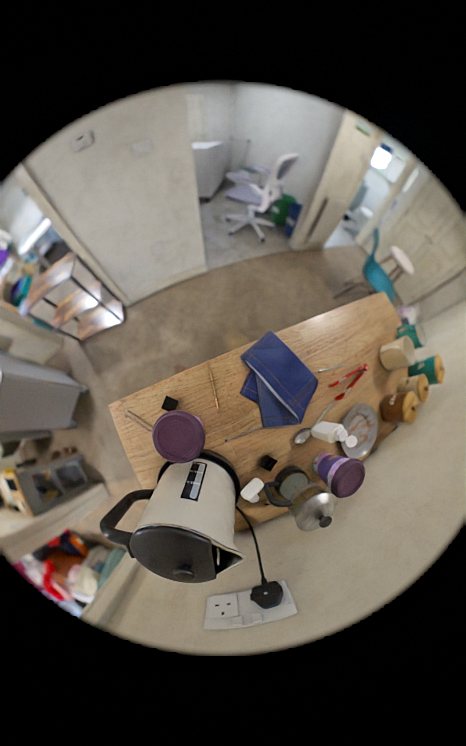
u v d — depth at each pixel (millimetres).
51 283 637
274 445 334
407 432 280
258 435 339
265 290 1409
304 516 175
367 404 329
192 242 1070
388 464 246
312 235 1256
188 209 776
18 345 848
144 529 114
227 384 359
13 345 793
